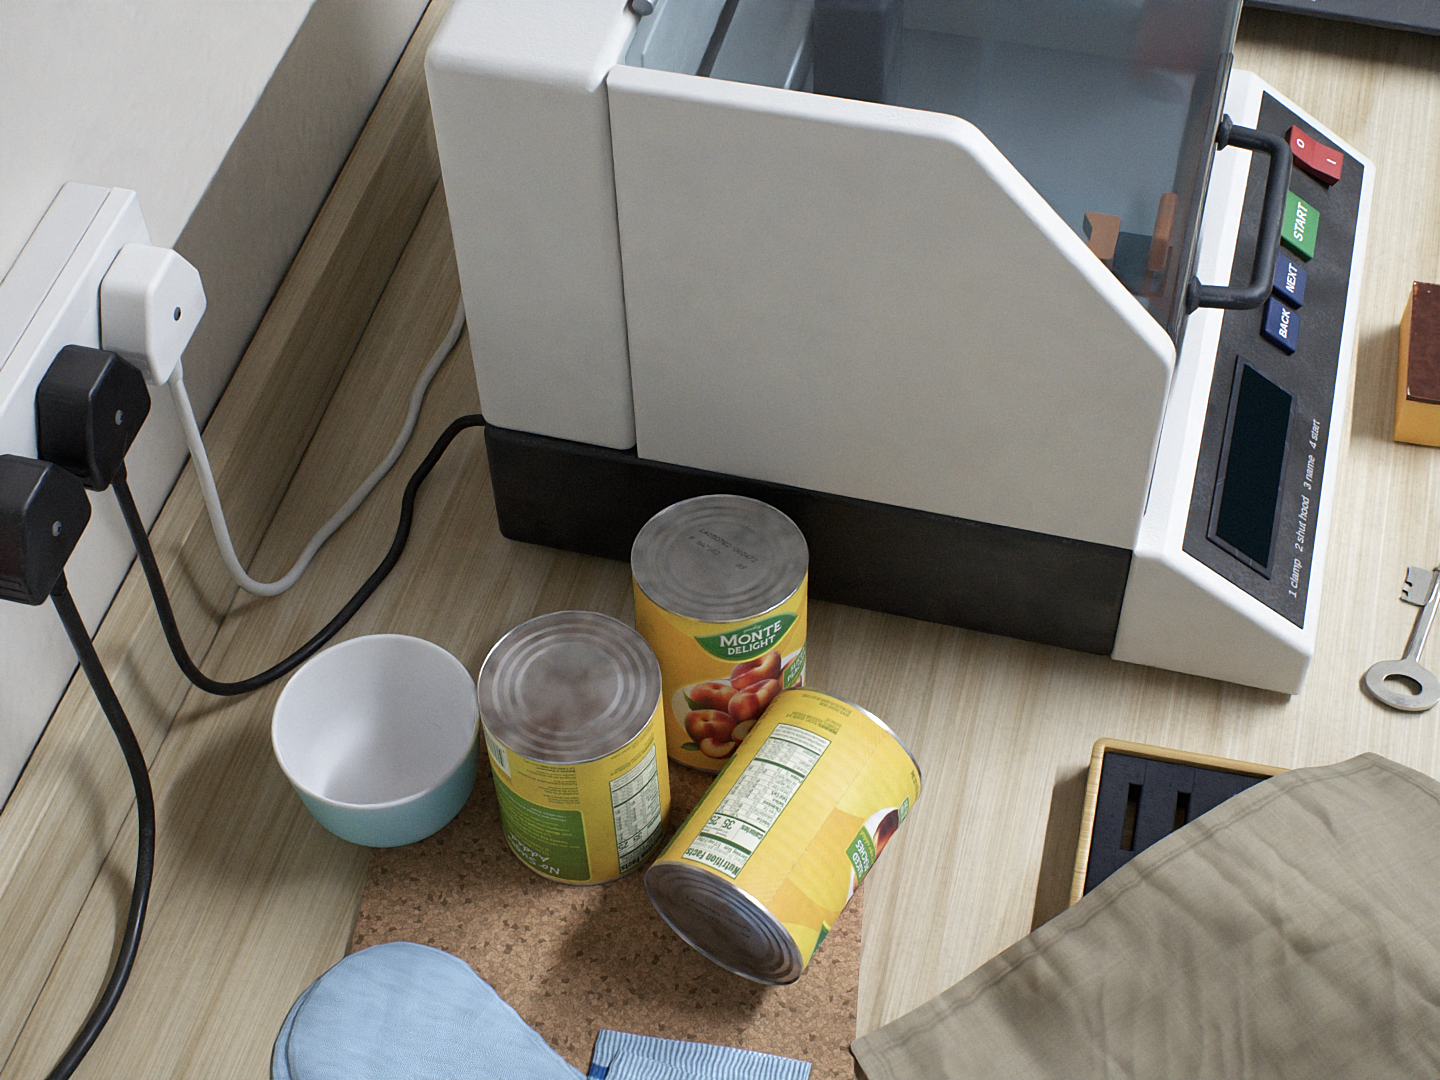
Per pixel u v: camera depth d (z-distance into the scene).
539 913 0.964
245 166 1.051
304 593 1.081
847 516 0.998
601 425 0.994
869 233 0.856
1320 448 1.051
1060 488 0.944
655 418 0.980
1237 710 1.020
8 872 0.911
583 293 0.928
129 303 0.861
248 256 1.075
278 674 1.042
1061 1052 0.914
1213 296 0.982
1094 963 0.916
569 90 0.840
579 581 1.079
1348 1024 0.897
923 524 0.988
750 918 0.897
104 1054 0.937
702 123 0.835
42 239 0.864
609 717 0.904
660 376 0.957
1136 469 0.922
